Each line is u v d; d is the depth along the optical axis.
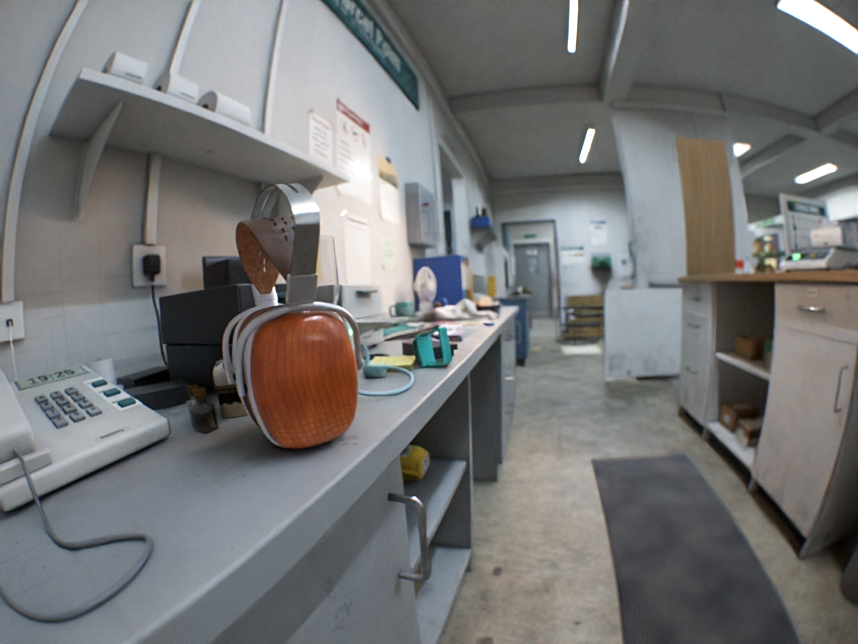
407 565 0.395
